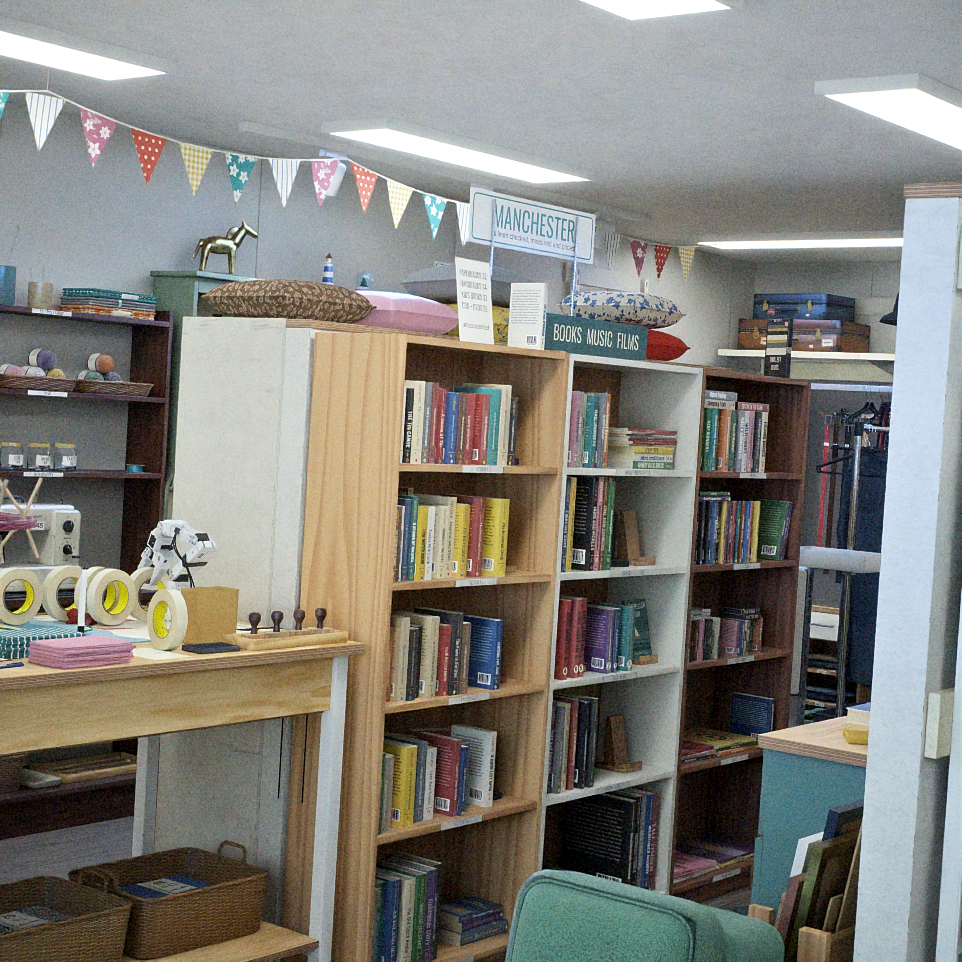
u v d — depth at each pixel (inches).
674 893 201.43
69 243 237.22
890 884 95.21
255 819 168.44
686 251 313.05
